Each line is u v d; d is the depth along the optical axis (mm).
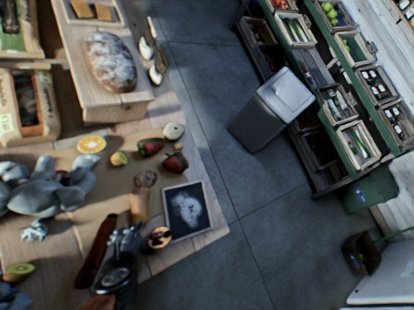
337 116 2122
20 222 708
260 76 2742
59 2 897
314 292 1932
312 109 2644
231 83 2433
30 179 660
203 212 1016
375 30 2466
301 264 1977
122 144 957
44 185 651
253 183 2058
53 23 1012
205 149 1942
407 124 2327
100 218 817
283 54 2802
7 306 608
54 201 665
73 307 694
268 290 1732
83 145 861
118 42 878
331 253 2202
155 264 847
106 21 963
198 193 1039
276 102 1788
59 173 752
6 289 620
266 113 1850
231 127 2098
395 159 2532
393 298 1735
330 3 2403
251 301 1635
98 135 923
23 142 771
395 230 2653
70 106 913
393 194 2375
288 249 1970
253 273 1725
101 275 520
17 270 644
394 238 2675
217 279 1576
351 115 2298
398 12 2125
